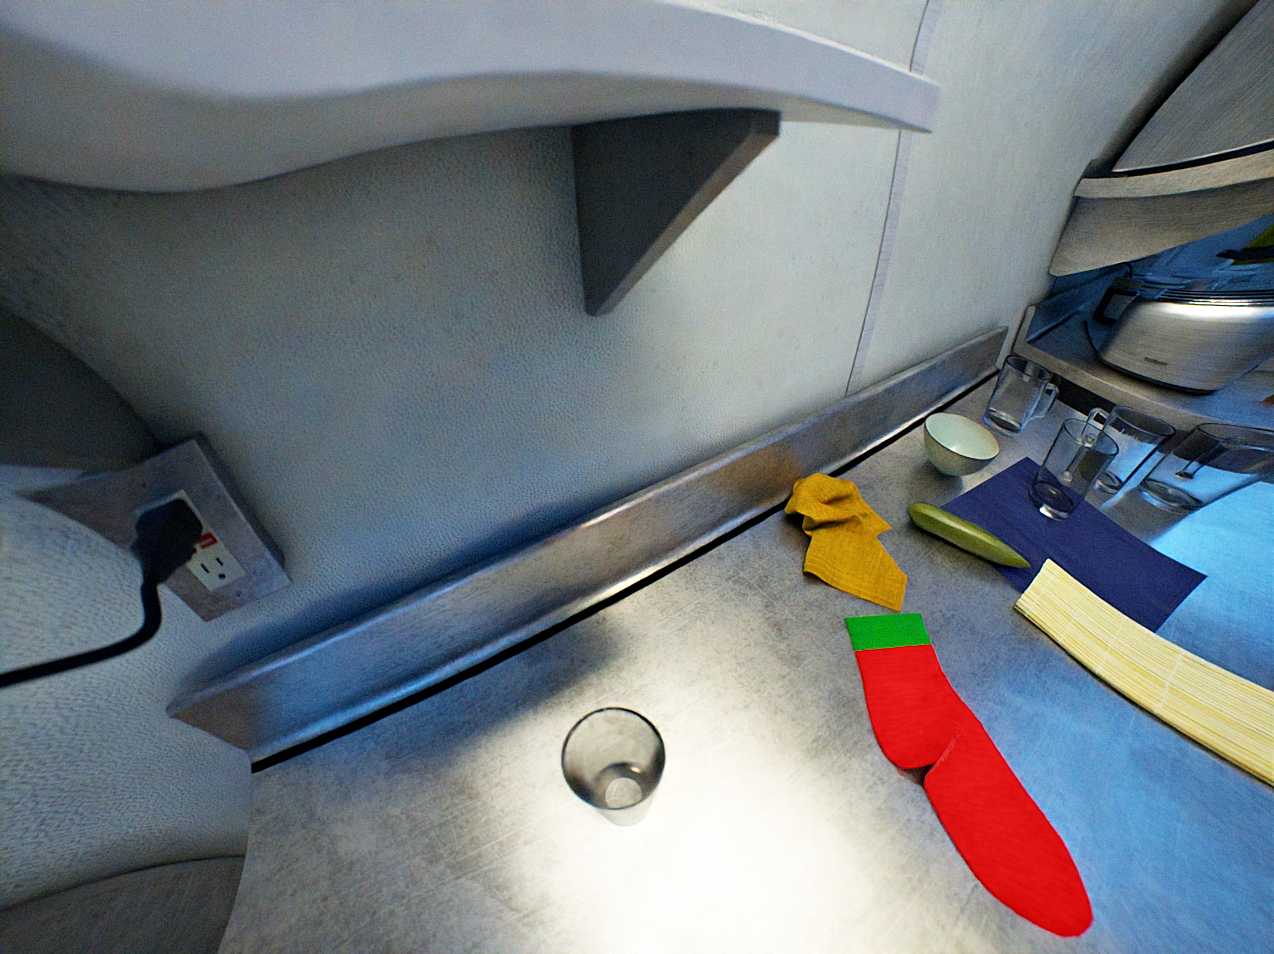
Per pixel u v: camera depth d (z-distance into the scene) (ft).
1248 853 0.844
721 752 1.137
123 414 0.562
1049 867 0.797
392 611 1.112
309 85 0.171
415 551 1.164
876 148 1.252
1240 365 2.439
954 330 2.401
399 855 0.890
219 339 0.634
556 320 1.034
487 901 0.827
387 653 1.164
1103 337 3.639
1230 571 1.433
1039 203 2.279
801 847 0.920
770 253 1.279
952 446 2.078
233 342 0.654
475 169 0.747
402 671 1.238
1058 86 1.653
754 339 1.454
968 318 2.446
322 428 0.852
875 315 1.777
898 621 1.414
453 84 0.212
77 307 0.502
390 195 0.690
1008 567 1.550
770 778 1.071
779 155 1.088
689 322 1.262
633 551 1.553
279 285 0.659
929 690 1.209
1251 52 2.101
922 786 0.994
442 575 1.265
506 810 1.016
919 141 1.339
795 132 1.066
